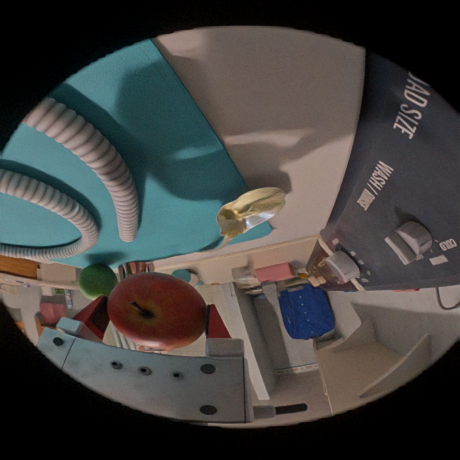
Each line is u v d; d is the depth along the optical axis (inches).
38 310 48.60
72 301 68.32
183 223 8.74
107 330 78.18
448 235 4.34
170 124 3.73
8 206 4.25
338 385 17.72
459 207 3.51
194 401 1.97
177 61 2.31
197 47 2.06
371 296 33.22
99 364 2.32
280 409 2.28
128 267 12.99
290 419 34.32
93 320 3.91
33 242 7.23
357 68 2.66
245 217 8.98
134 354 2.76
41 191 3.83
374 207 7.53
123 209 5.47
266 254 22.63
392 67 2.24
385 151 4.88
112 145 3.83
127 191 4.76
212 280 37.56
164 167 5.08
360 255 12.07
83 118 2.62
